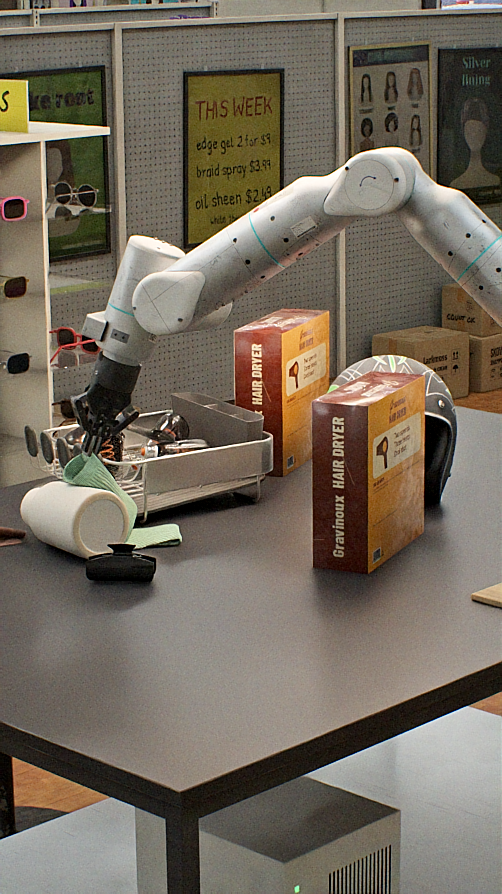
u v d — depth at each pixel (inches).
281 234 124.52
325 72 333.39
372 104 342.18
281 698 109.96
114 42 300.48
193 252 127.39
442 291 359.59
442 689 111.46
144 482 142.68
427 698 110.63
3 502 149.91
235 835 131.55
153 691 111.28
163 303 126.97
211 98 316.45
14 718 107.52
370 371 139.38
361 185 122.09
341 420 129.94
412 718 110.61
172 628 121.61
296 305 337.16
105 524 134.86
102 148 302.76
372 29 339.61
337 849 130.91
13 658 116.74
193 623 122.47
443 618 122.63
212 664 115.38
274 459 155.78
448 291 358.46
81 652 117.63
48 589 129.34
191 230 317.91
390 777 168.17
